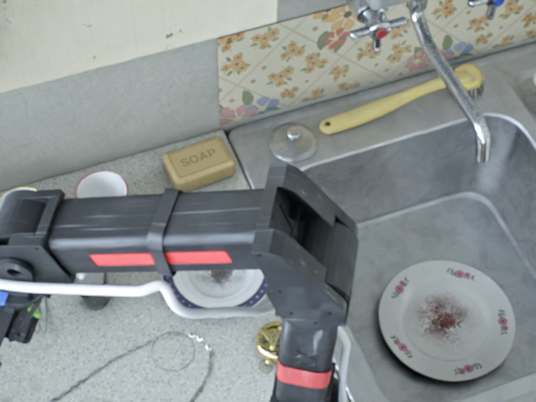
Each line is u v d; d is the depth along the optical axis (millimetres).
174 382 1159
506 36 1451
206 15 800
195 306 1197
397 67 1412
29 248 817
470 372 1346
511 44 1478
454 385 1355
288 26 1258
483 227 1504
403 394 1346
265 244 741
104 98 1243
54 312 1207
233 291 1223
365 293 1434
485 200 1530
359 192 1438
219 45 1239
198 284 1227
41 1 726
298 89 1368
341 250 805
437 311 1409
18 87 786
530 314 1421
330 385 1007
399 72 1424
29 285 842
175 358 1177
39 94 1195
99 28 768
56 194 840
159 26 790
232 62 1273
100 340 1188
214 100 1326
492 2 1161
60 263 853
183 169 1296
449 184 1512
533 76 1458
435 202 1527
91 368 1167
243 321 1207
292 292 777
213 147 1317
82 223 818
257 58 1285
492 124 1422
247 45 1258
